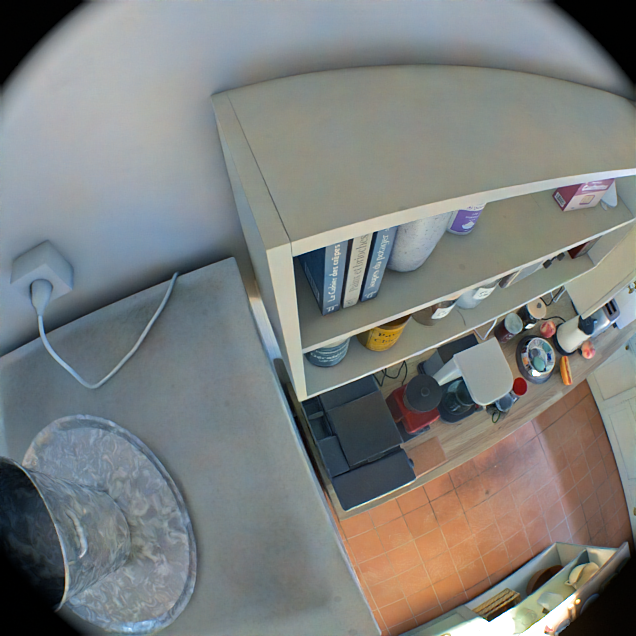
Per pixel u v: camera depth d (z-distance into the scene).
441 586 1.767
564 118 0.346
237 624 0.341
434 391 1.132
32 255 0.372
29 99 0.208
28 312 0.474
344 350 0.664
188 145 0.377
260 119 0.299
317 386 0.694
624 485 1.900
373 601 1.744
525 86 0.375
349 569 0.384
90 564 0.255
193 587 0.345
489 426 1.370
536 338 1.478
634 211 0.614
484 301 0.775
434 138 0.291
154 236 0.488
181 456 0.444
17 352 0.497
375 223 0.253
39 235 0.367
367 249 0.377
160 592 0.350
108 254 0.472
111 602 0.329
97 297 0.542
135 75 0.261
